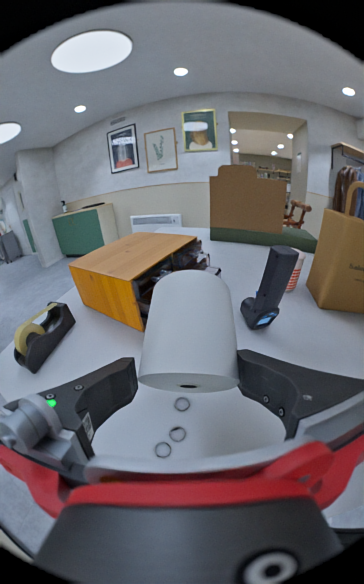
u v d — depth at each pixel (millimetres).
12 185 2673
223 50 370
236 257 575
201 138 1587
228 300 135
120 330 331
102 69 534
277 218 584
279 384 72
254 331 303
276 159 4228
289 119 1128
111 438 171
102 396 82
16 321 1541
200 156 1746
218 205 639
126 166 2060
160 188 2154
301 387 56
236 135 2640
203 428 180
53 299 1851
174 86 1027
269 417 178
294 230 678
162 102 1364
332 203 1468
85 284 346
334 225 259
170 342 102
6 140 971
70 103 937
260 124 1521
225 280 455
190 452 157
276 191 526
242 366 100
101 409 79
